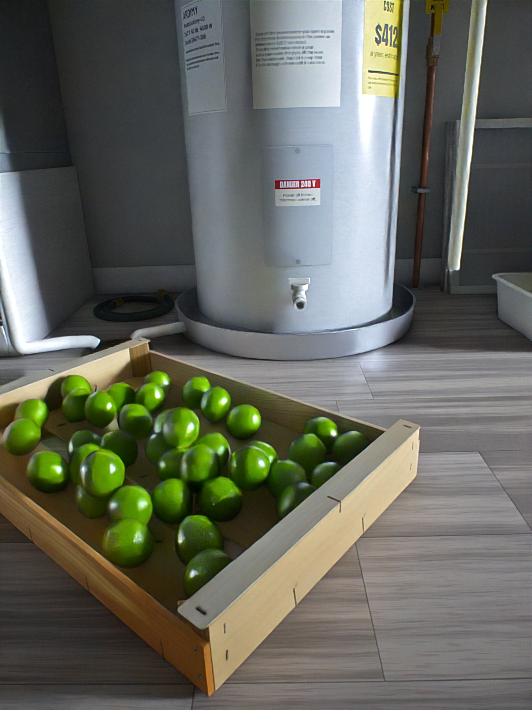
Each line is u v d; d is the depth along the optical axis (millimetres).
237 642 443
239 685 440
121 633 492
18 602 530
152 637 465
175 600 520
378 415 877
